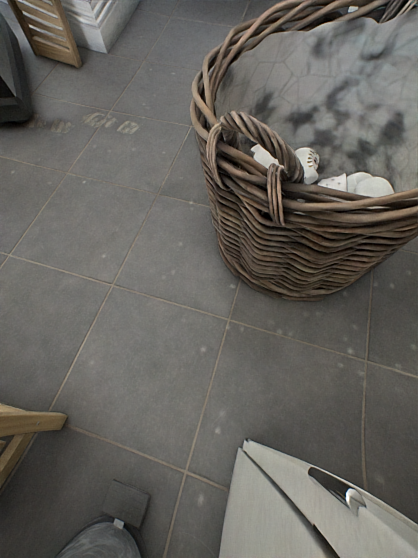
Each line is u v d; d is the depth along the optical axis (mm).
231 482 595
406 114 690
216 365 715
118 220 923
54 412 651
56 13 1181
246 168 469
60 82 1256
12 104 1066
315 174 840
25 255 875
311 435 642
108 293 812
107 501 575
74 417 673
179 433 651
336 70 717
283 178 464
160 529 586
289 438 641
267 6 1456
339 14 666
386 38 642
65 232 908
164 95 1201
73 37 1242
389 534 98
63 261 861
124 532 560
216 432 650
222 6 1478
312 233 505
